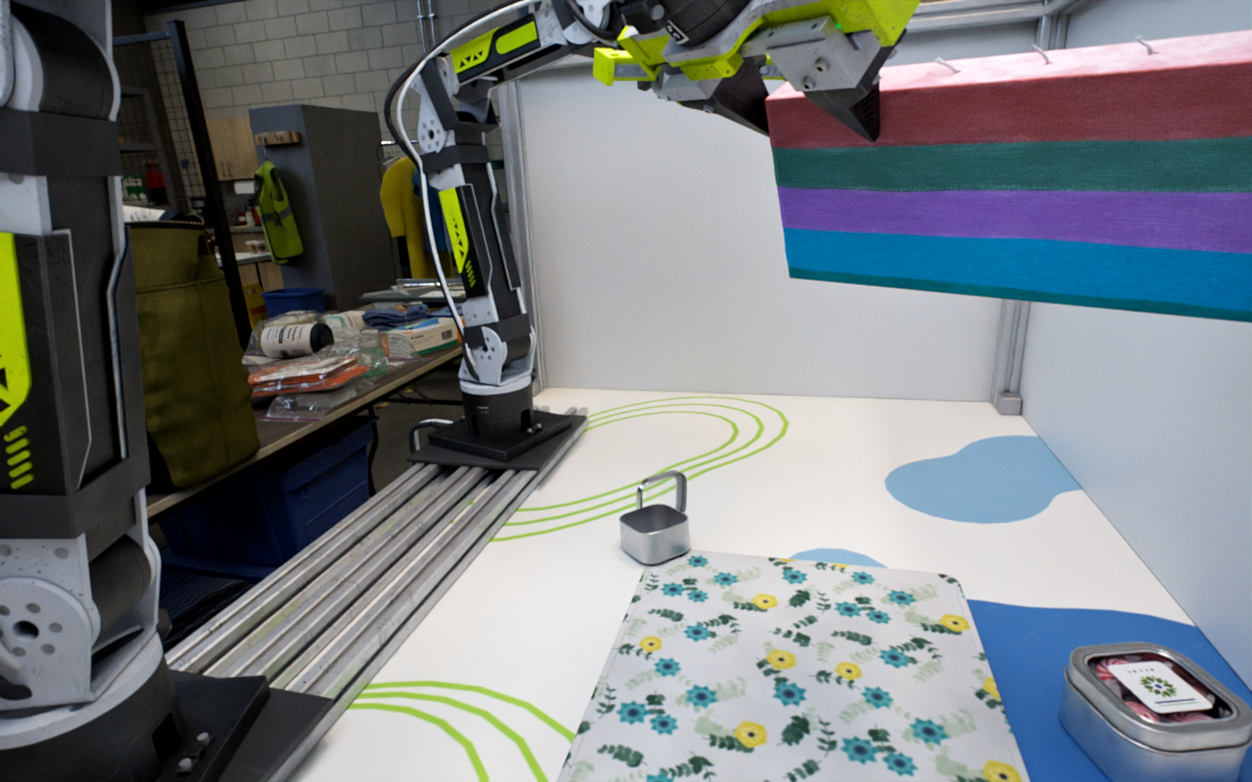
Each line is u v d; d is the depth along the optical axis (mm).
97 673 374
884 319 1069
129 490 368
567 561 689
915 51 948
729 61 329
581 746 462
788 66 317
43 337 298
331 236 5045
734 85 395
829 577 635
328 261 5033
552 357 1243
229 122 7290
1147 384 638
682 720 479
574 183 1133
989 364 1049
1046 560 646
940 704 481
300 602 637
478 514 742
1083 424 781
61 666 346
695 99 401
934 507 755
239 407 1303
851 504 772
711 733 467
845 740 455
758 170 1050
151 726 389
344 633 596
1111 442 708
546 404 1170
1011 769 427
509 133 1112
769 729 467
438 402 2639
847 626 567
